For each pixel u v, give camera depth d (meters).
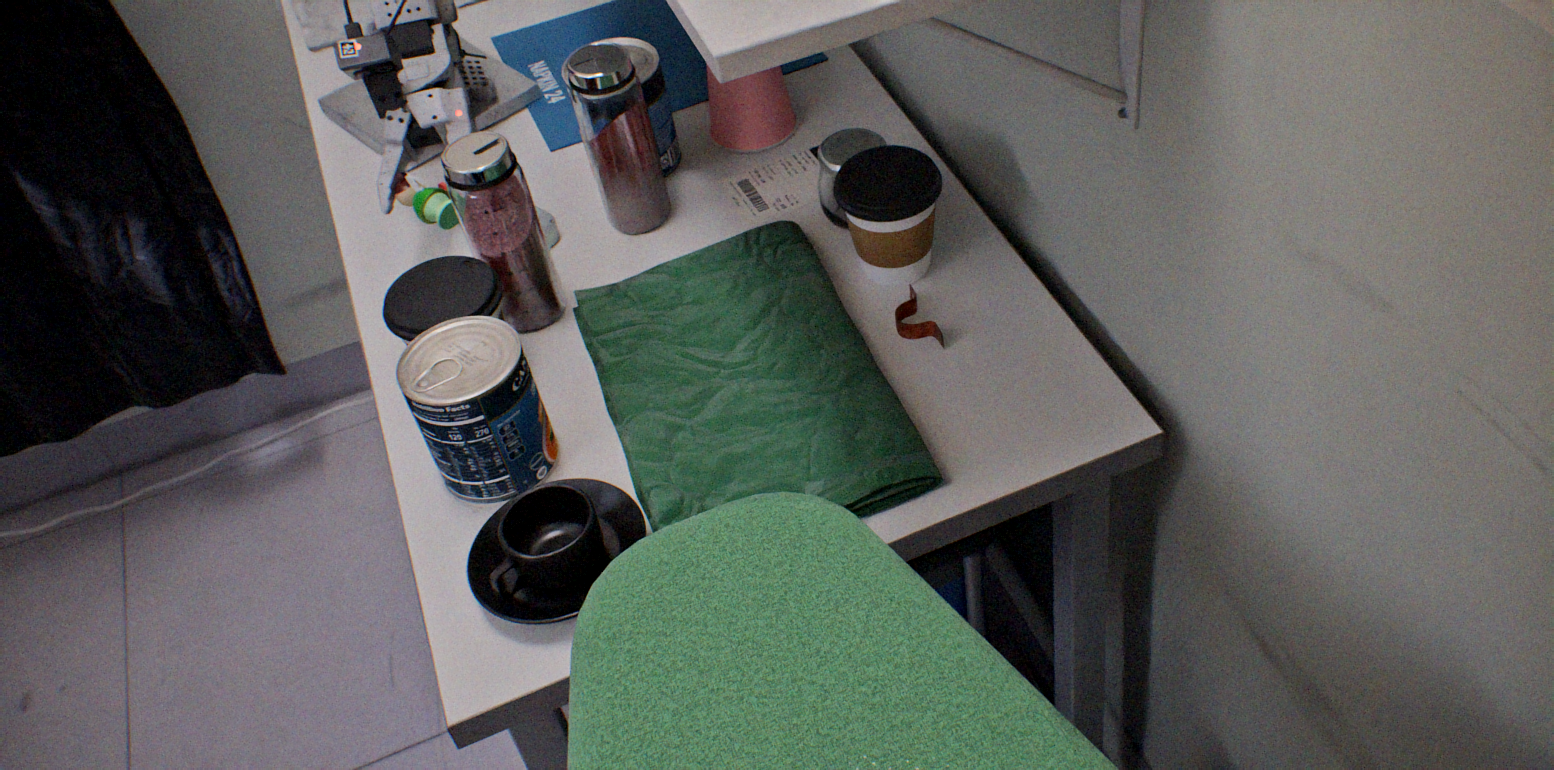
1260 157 0.836
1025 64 0.904
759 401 1.074
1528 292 0.660
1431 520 0.800
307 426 2.192
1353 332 0.807
